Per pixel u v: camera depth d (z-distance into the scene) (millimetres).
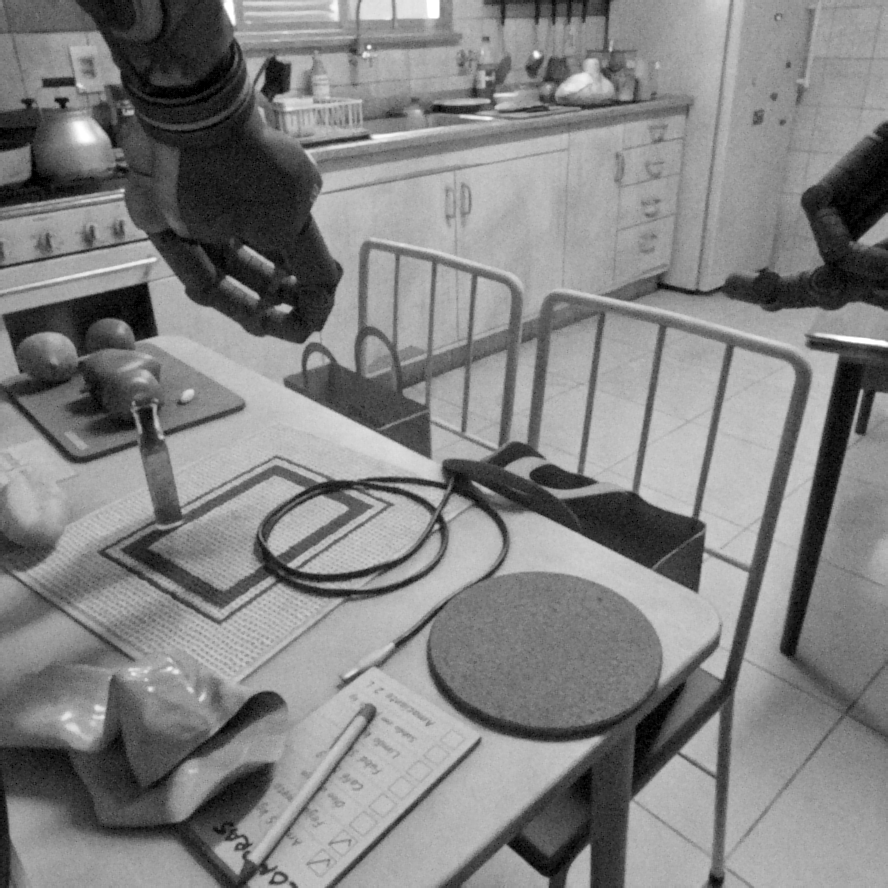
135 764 503
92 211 1857
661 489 2291
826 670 1646
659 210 3613
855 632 1744
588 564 723
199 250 683
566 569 717
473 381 3012
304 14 2778
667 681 596
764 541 942
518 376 3042
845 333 1303
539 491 813
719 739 1083
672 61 3510
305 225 649
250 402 1055
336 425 988
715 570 1951
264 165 581
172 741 496
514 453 1110
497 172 2848
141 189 614
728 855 1292
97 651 639
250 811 498
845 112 3645
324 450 924
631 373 3038
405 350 2823
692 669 621
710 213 3618
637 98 3309
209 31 513
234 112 550
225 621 663
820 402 2769
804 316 3550
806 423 2631
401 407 1273
